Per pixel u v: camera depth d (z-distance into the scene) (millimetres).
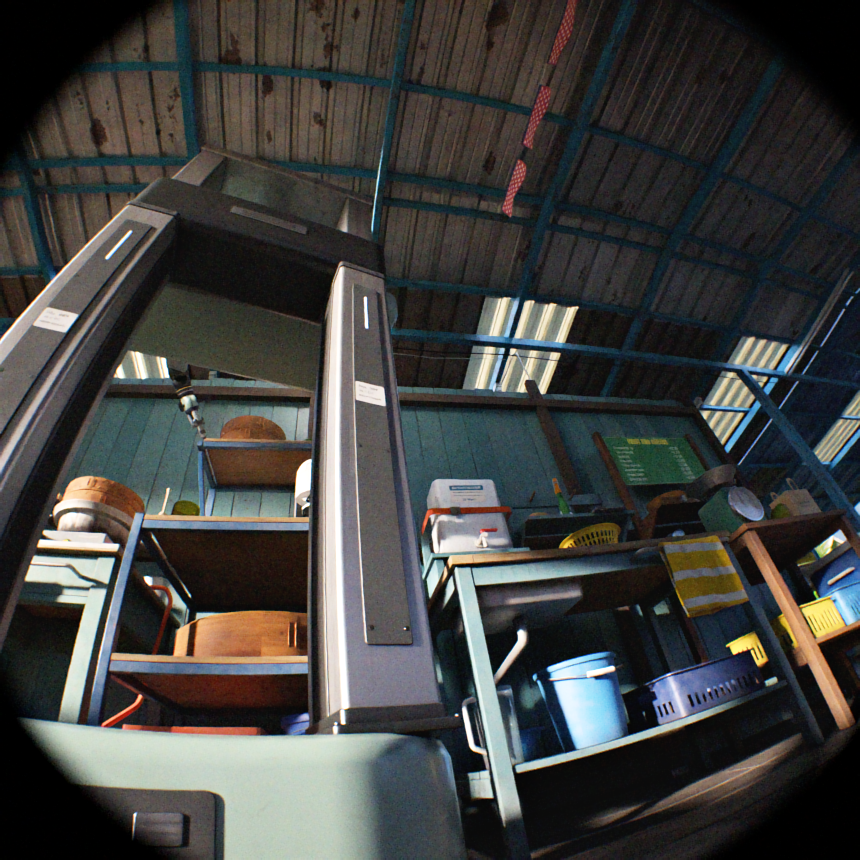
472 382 3594
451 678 1615
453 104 2146
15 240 2153
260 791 190
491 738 889
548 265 3024
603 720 1010
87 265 434
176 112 1924
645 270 3164
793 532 1662
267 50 1781
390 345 605
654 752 1506
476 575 1181
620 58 2001
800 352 3810
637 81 2087
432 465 2354
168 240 581
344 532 377
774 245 3103
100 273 436
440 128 2250
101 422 2075
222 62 1799
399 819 213
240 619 938
